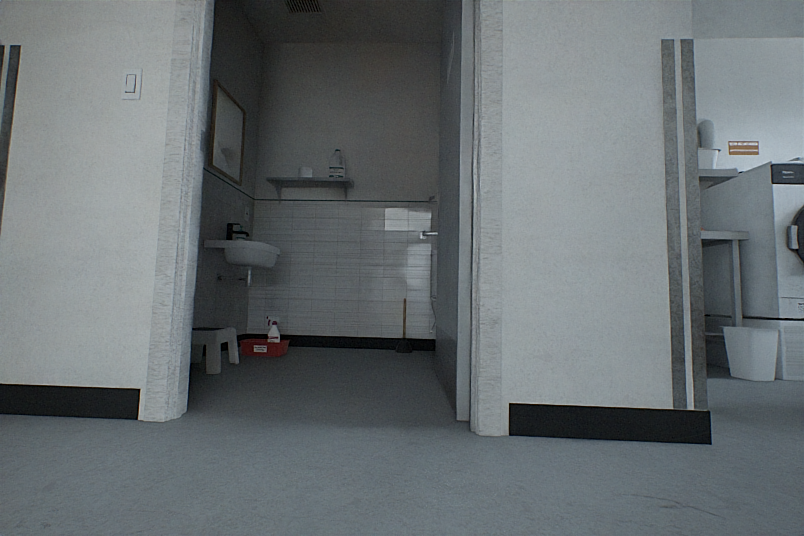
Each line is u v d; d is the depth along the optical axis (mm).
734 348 2345
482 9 1324
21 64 1408
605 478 930
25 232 1353
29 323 1324
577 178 1272
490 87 1299
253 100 3345
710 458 1071
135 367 1293
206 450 1037
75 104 1384
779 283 2339
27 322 1325
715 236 2536
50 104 1389
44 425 1201
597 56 1303
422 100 3401
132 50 1391
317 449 1062
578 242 1254
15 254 1348
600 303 1235
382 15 3140
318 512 750
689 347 1210
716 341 2697
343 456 1020
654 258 1238
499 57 1307
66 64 1399
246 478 883
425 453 1054
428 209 3310
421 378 2070
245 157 3216
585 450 1105
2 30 1424
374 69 3447
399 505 783
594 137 1280
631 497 841
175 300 1304
